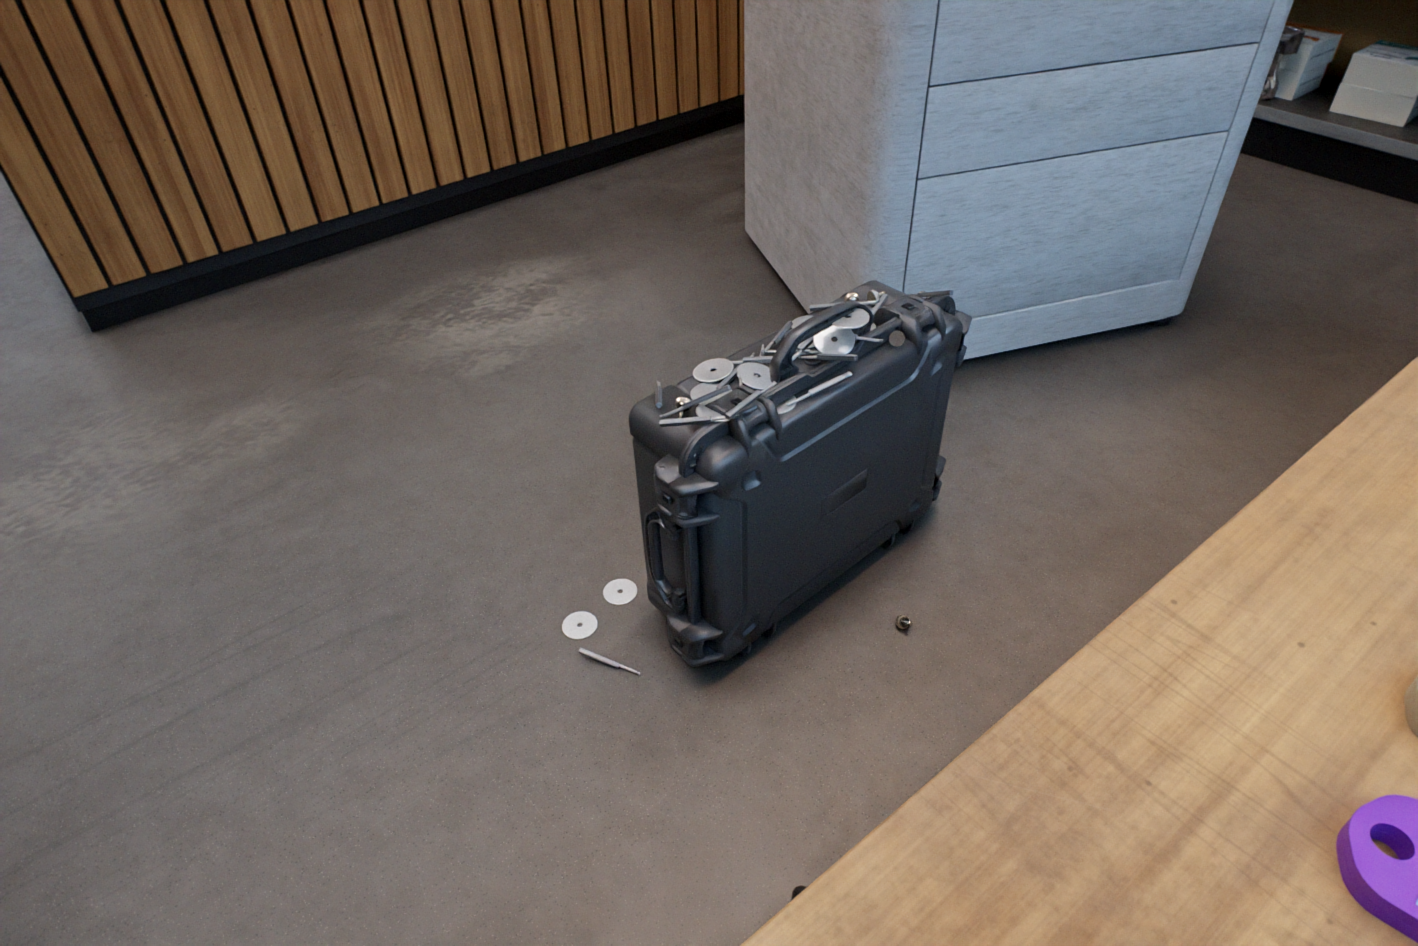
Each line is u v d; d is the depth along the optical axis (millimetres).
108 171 1815
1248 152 2539
